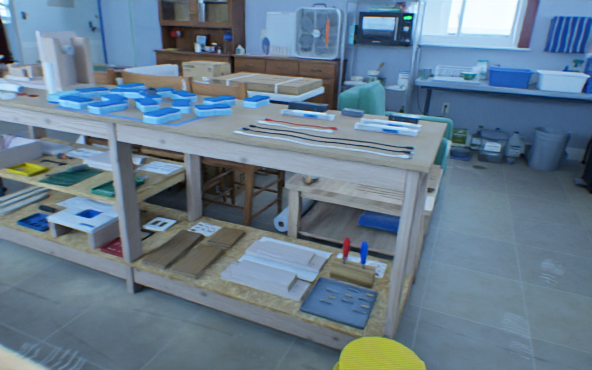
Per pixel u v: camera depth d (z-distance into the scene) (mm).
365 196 2086
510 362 1652
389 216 2456
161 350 1652
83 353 1624
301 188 2193
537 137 3916
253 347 1683
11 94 1918
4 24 8753
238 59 5025
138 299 1945
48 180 2019
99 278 2091
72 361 1584
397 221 2352
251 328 1787
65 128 1812
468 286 2131
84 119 1748
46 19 5419
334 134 1500
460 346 1726
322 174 1384
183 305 1915
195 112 1738
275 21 5105
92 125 1740
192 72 3541
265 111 1844
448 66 4243
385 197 2082
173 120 1621
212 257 1947
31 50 5310
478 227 2770
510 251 2483
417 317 1890
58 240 2095
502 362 1651
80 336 1709
